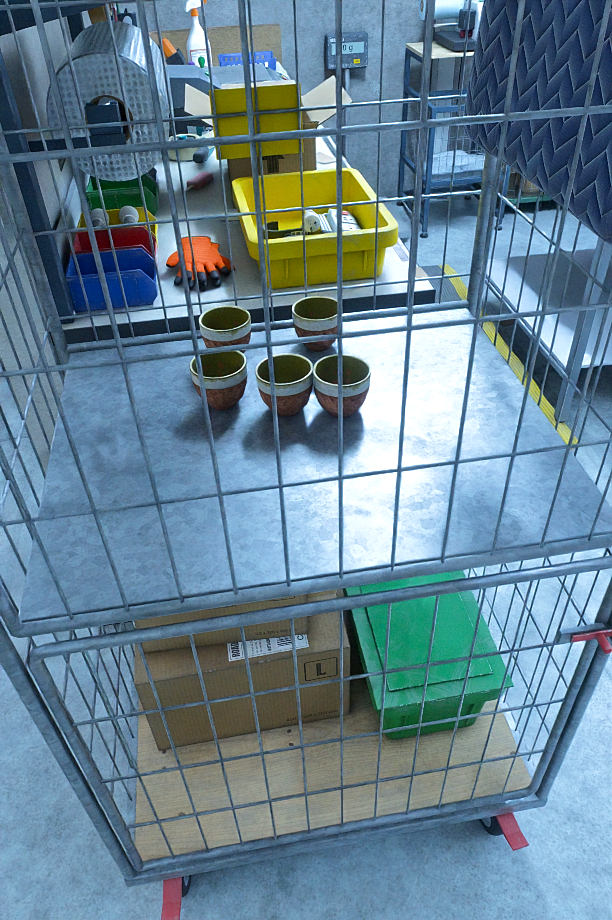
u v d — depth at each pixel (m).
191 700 1.287
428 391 1.098
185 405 1.091
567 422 2.477
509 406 1.060
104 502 0.924
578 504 0.890
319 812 1.280
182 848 1.240
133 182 1.758
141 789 1.324
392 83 3.869
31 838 1.446
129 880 1.211
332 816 1.274
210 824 1.270
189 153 2.041
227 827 1.265
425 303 1.381
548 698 1.652
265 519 0.889
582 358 2.281
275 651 1.260
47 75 1.612
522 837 1.300
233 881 1.371
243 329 1.137
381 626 1.359
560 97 0.736
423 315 1.290
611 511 0.879
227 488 0.937
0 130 0.996
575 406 2.550
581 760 1.534
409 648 1.317
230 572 0.822
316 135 0.472
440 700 1.244
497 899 1.331
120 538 0.872
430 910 1.321
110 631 1.845
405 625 1.358
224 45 3.490
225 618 0.798
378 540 0.854
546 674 1.701
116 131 1.145
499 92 0.868
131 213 1.514
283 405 1.021
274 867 1.388
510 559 0.805
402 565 0.798
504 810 1.290
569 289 2.775
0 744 1.609
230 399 1.050
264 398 1.029
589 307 0.601
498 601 1.877
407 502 0.904
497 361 1.159
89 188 1.696
